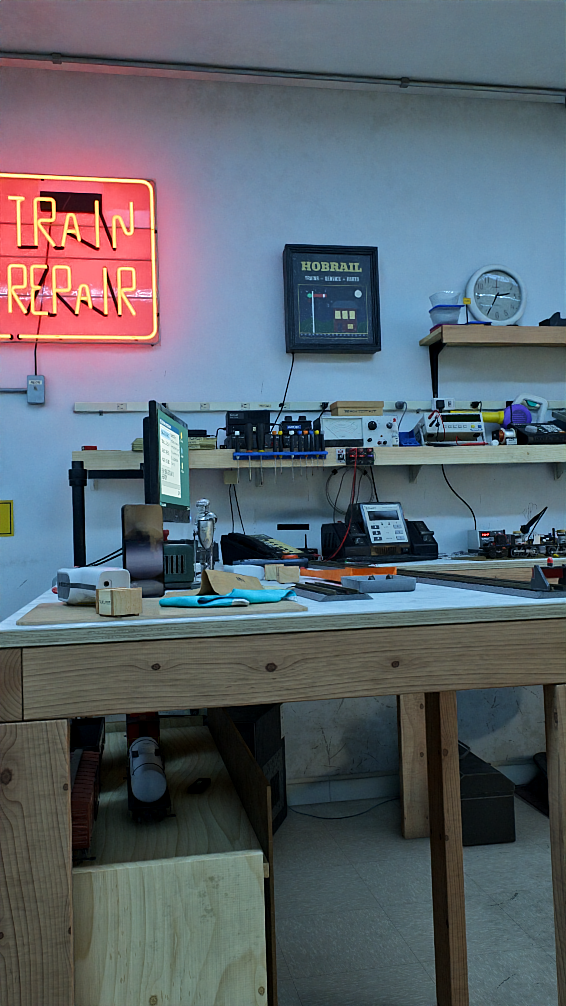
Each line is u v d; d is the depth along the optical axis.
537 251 3.465
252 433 2.880
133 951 1.069
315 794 3.185
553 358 3.457
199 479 3.172
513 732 3.354
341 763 3.223
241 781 1.381
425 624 1.116
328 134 3.324
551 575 1.244
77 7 2.781
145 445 2.348
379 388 3.316
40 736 1.022
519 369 3.428
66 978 1.015
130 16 2.837
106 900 1.066
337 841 2.787
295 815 3.056
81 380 3.109
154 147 3.197
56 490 3.076
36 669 1.025
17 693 1.019
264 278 3.252
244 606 1.178
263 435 2.886
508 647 1.136
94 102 3.163
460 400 3.376
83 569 1.226
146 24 2.884
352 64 3.170
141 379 3.149
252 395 3.223
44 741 1.023
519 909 2.254
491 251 3.428
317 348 3.190
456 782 1.718
